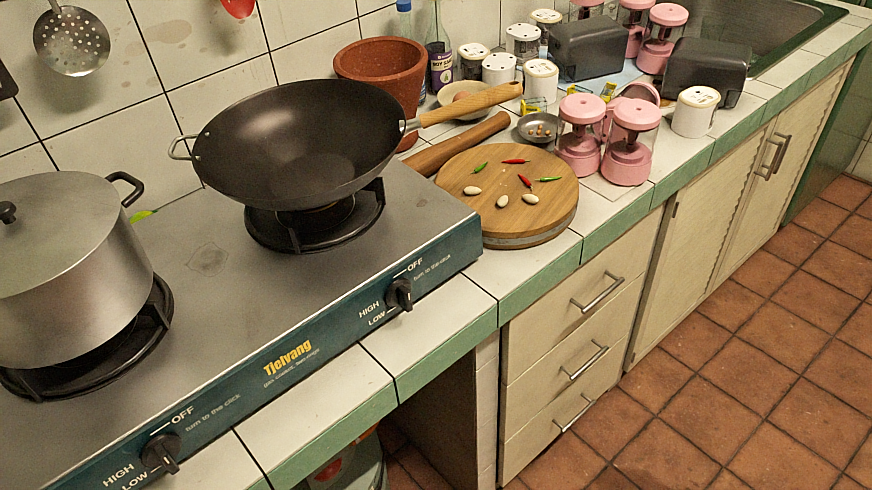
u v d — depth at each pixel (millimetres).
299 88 952
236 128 915
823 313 1848
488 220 970
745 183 1507
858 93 1805
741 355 1756
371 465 1249
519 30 1394
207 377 716
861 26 1476
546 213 975
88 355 736
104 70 931
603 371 1493
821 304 1874
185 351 746
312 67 1175
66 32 872
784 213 1948
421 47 1124
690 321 1855
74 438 667
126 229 697
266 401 780
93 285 648
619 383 1711
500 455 1331
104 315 674
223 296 809
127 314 702
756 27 1693
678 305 1676
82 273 632
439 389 1233
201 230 910
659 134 1194
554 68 1266
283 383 786
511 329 1015
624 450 1566
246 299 803
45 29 813
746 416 1616
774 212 1884
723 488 1481
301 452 757
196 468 739
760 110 1259
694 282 1666
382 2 1207
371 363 837
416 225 891
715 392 1673
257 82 1114
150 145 1039
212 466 739
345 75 1066
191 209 948
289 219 893
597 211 1039
